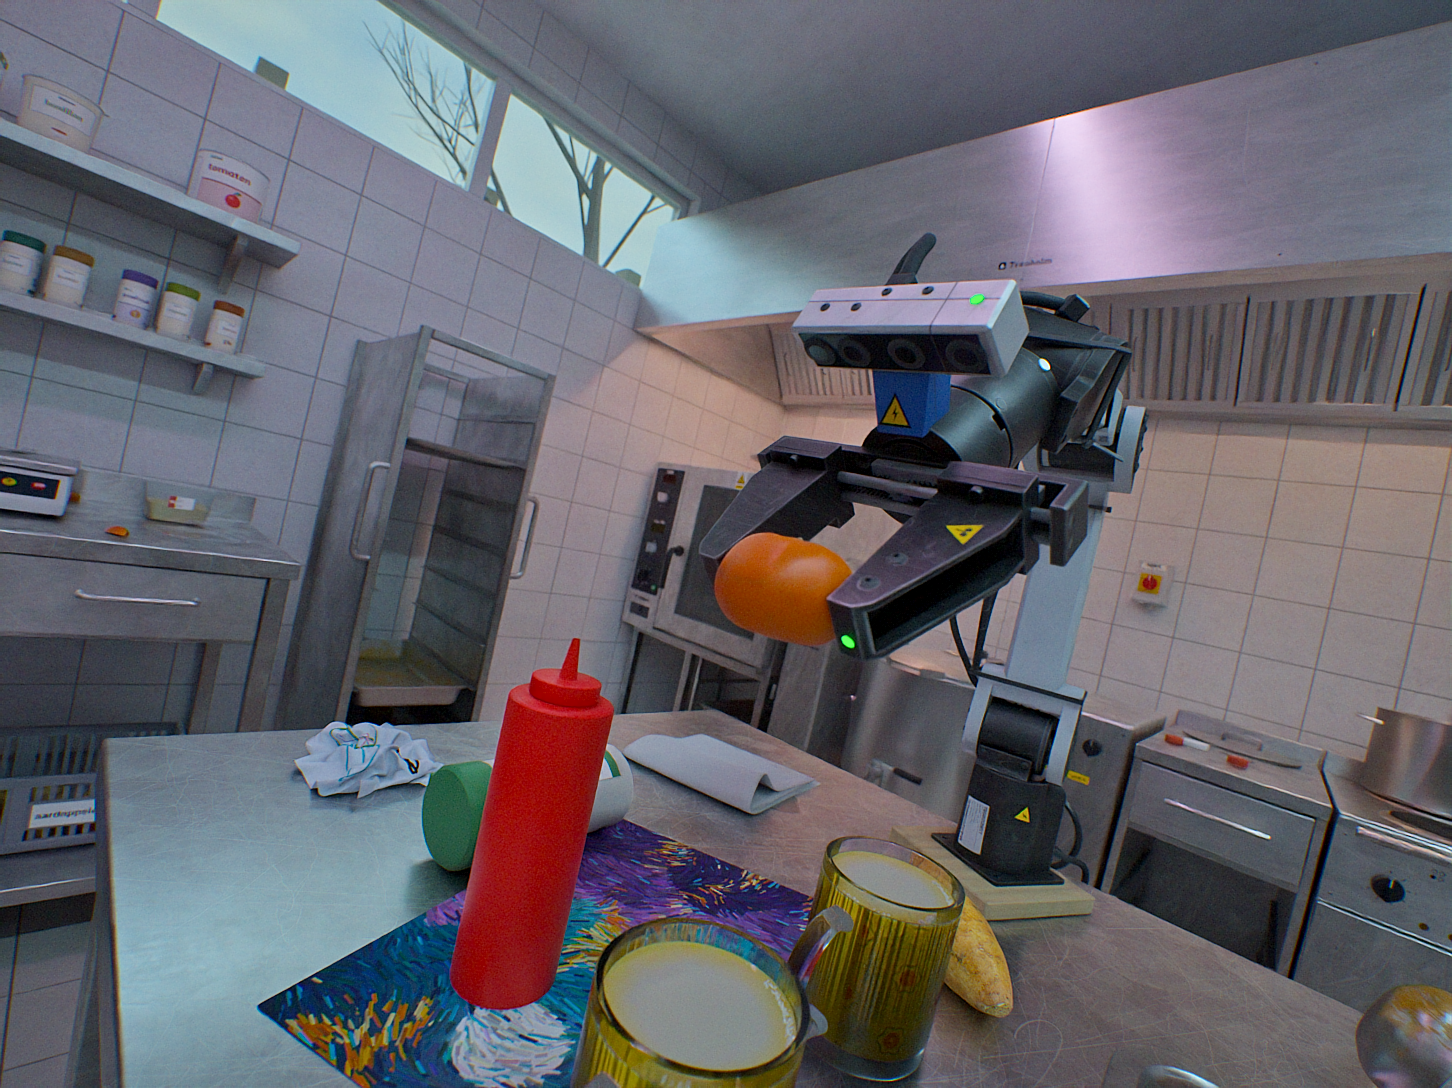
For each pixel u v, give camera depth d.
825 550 0.221
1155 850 2.077
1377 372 1.800
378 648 2.112
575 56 2.325
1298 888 1.300
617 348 2.696
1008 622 2.575
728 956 0.258
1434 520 1.785
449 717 1.933
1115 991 0.443
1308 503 1.988
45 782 1.230
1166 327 2.112
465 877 0.413
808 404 3.351
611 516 2.827
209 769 0.464
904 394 0.257
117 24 1.470
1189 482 2.220
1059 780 0.551
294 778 0.483
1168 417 2.268
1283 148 1.265
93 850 1.290
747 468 3.408
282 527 1.931
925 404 0.252
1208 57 1.805
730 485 2.577
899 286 0.243
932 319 0.223
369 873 0.392
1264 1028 0.433
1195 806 1.424
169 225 1.596
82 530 1.191
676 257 2.596
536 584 2.614
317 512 1.955
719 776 0.638
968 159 1.760
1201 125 1.374
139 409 1.638
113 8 1.459
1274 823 1.326
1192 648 2.144
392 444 1.580
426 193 2.052
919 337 0.228
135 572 1.192
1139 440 0.508
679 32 2.192
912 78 2.170
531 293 2.378
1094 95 2.051
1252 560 2.067
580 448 2.653
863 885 0.348
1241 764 1.501
